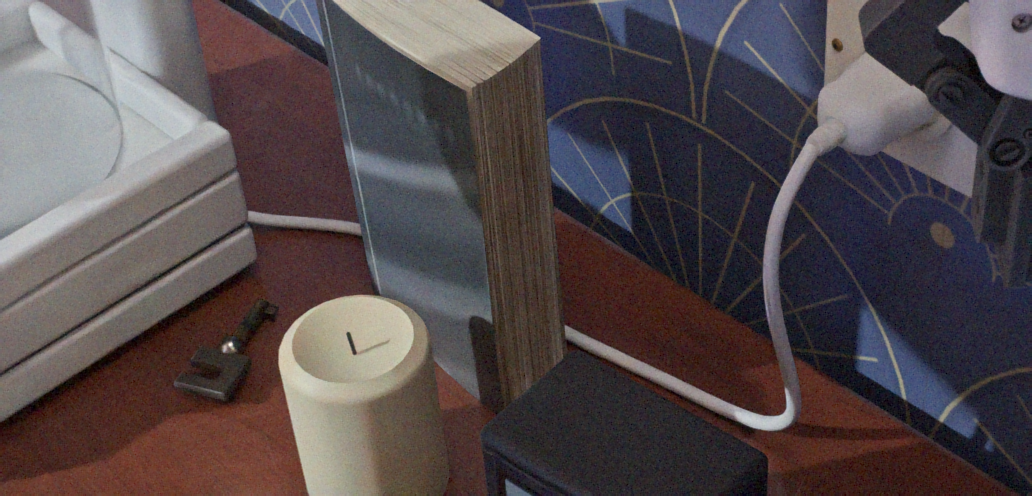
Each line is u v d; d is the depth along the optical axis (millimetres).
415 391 681
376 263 799
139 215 771
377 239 782
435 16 682
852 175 727
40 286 752
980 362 724
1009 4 394
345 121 751
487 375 749
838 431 741
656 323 799
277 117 937
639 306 808
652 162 829
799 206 764
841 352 793
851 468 725
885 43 427
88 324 781
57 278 756
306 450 700
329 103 943
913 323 745
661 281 820
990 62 406
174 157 777
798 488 719
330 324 700
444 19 680
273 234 864
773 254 648
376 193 755
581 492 602
